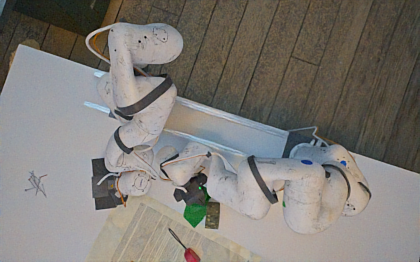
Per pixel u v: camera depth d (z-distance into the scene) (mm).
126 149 735
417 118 2077
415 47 2101
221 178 707
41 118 1185
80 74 1195
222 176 711
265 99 2070
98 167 1104
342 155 854
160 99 642
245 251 1170
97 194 866
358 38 2100
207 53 2082
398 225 1182
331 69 2087
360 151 2062
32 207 1168
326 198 680
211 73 2075
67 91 1191
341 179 718
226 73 2076
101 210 1170
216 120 1193
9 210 1166
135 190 803
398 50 2099
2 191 1169
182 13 2093
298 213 640
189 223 1167
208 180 726
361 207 759
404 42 2102
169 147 887
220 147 1171
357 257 1174
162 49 636
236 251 1169
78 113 1188
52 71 1194
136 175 810
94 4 1843
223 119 1194
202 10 2096
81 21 1772
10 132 1181
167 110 680
